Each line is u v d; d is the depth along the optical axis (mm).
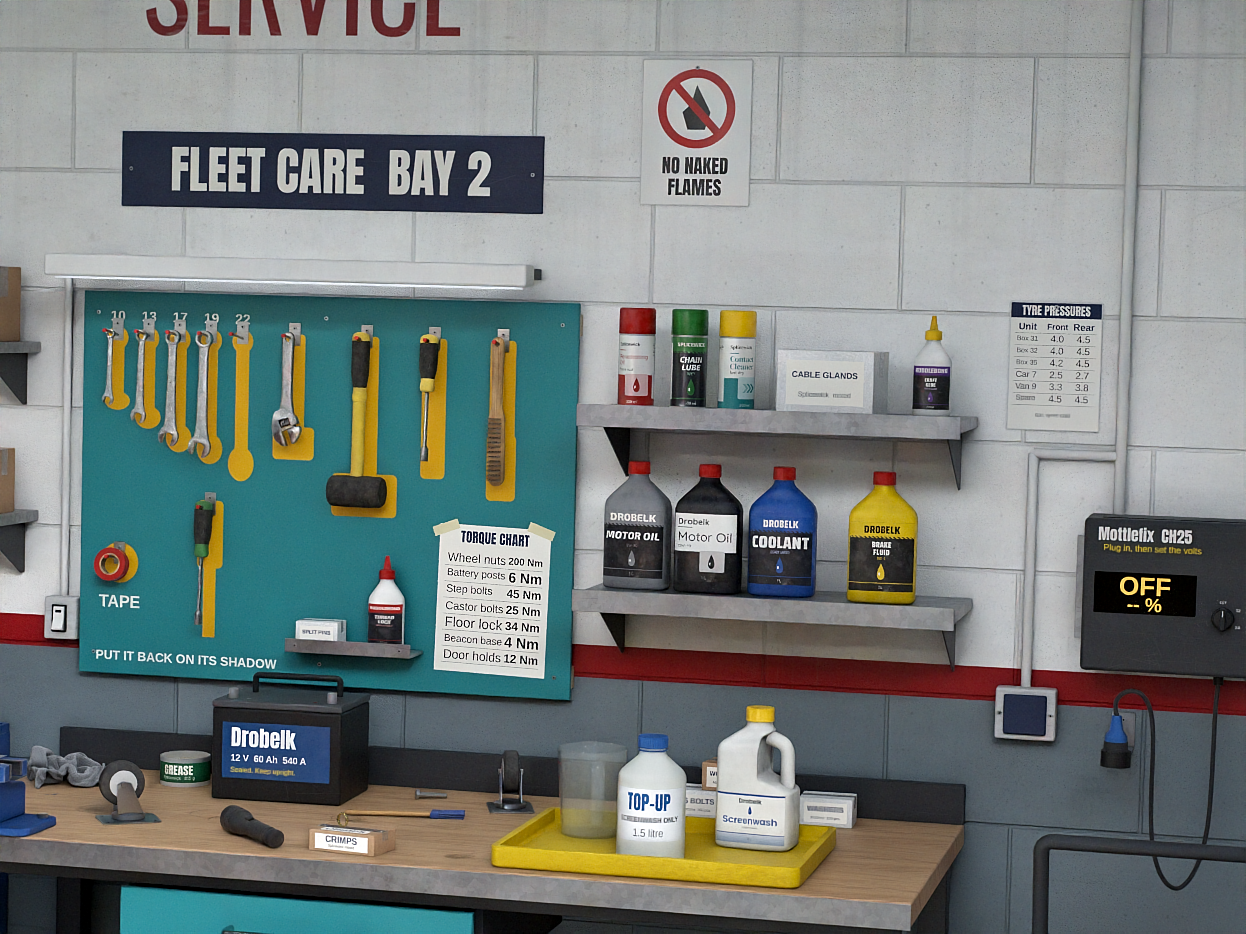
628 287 5030
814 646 4984
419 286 4867
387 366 5111
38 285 5294
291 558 5172
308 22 5144
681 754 5050
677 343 4883
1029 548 4867
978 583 4911
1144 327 4823
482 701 5132
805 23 4933
